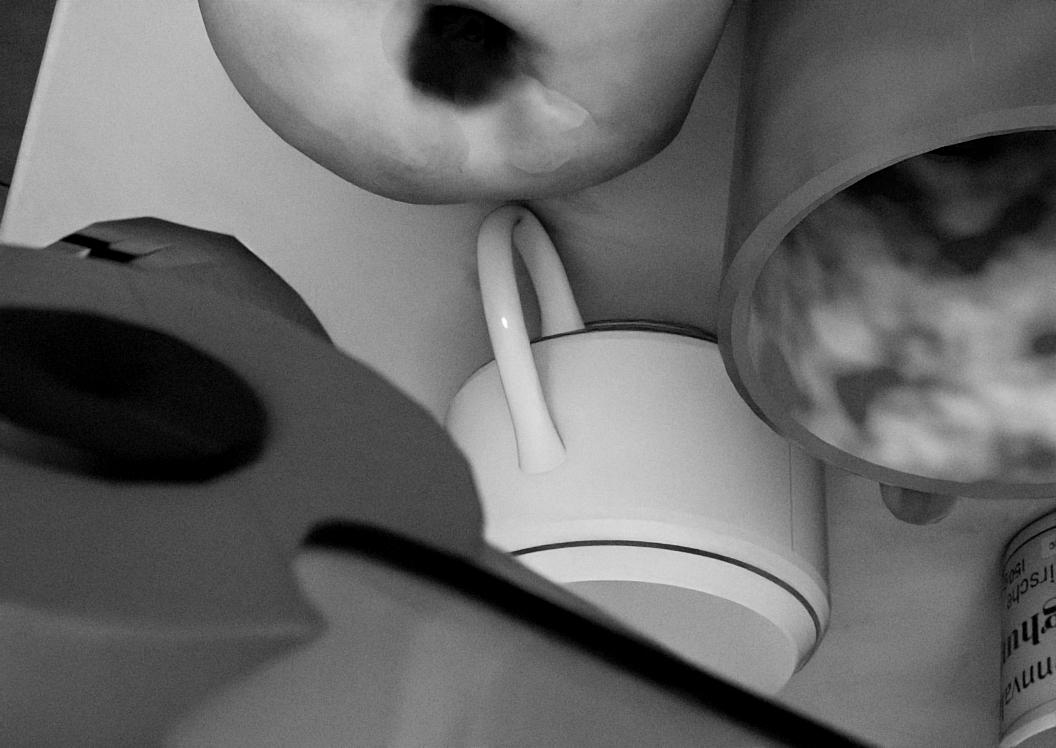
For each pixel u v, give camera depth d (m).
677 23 0.228
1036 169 0.289
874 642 0.472
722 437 0.332
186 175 0.349
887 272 0.276
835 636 0.472
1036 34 0.203
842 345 0.261
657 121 0.245
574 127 0.234
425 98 0.230
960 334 0.270
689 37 0.234
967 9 0.209
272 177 0.347
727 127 0.324
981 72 0.200
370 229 0.356
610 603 0.325
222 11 0.236
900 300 0.273
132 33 0.319
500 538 0.325
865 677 0.489
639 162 0.252
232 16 0.234
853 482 0.413
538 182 0.241
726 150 0.329
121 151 0.345
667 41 0.230
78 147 0.345
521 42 0.229
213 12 0.239
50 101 0.335
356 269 0.367
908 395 0.261
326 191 0.349
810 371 0.253
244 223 0.359
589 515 0.318
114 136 0.341
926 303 0.274
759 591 0.324
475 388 0.356
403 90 0.228
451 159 0.236
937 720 0.505
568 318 0.352
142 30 0.318
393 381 0.397
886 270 0.276
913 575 0.443
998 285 0.276
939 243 0.282
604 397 0.335
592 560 0.318
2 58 1.319
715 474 0.326
